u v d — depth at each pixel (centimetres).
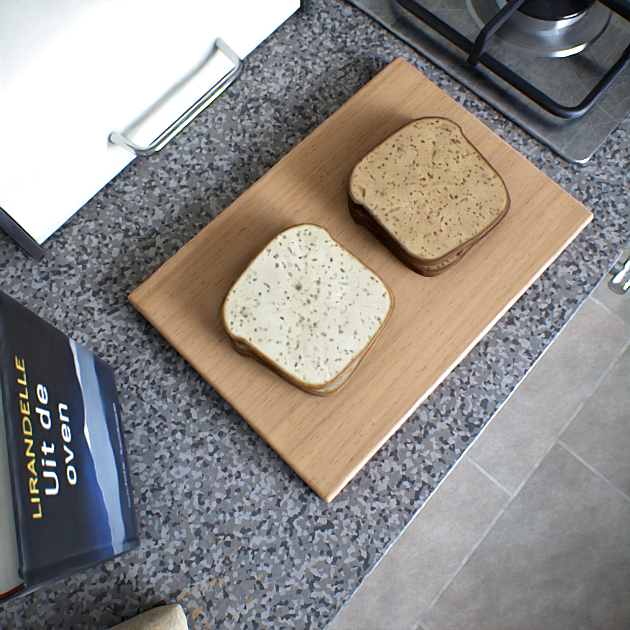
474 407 47.6
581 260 51.2
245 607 43.4
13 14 40.8
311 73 55.7
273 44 56.5
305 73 55.7
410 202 47.8
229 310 45.2
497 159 51.6
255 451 46.4
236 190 52.3
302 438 44.9
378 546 44.7
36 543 26.9
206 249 48.9
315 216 49.9
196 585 43.7
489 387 48.1
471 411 47.5
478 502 133.1
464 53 55.9
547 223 50.1
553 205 50.5
